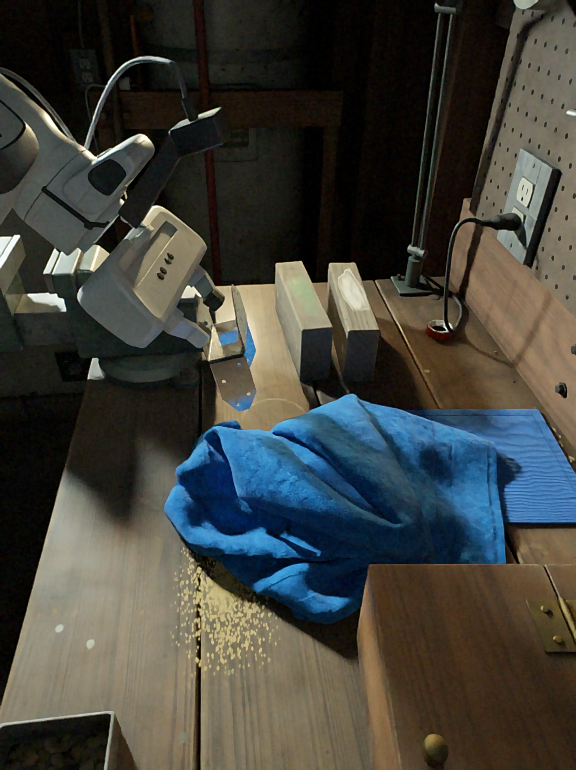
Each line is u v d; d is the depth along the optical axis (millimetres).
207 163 1536
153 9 1501
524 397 776
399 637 391
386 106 1613
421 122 1435
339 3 1899
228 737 442
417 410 745
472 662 379
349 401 676
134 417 731
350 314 773
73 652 492
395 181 1669
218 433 605
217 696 465
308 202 2439
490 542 582
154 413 738
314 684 474
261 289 1004
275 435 644
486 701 360
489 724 350
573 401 692
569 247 657
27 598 1482
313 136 2255
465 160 1117
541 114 698
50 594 535
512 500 628
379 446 612
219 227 1801
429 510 589
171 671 480
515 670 375
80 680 474
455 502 616
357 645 495
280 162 1736
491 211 837
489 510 611
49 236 514
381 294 1002
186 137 469
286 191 1813
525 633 395
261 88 1521
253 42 1502
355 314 773
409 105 1515
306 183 2387
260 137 1654
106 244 1759
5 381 1898
